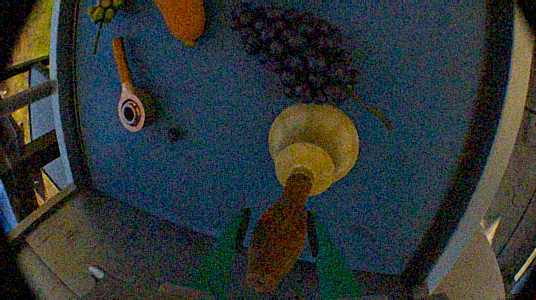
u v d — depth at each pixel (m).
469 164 0.203
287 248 0.108
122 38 0.231
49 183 2.241
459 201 0.209
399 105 0.205
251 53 0.195
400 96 0.202
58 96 0.270
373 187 0.241
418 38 0.178
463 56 0.170
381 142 0.222
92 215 0.295
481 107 0.188
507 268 1.190
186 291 0.054
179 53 0.235
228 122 0.252
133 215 0.317
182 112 0.260
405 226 0.248
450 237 0.207
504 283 1.077
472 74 0.173
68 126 0.304
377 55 0.194
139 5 0.222
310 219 0.116
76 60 0.274
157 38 0.234
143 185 0.321
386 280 0.259
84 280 0.196
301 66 0.164
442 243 0.220
